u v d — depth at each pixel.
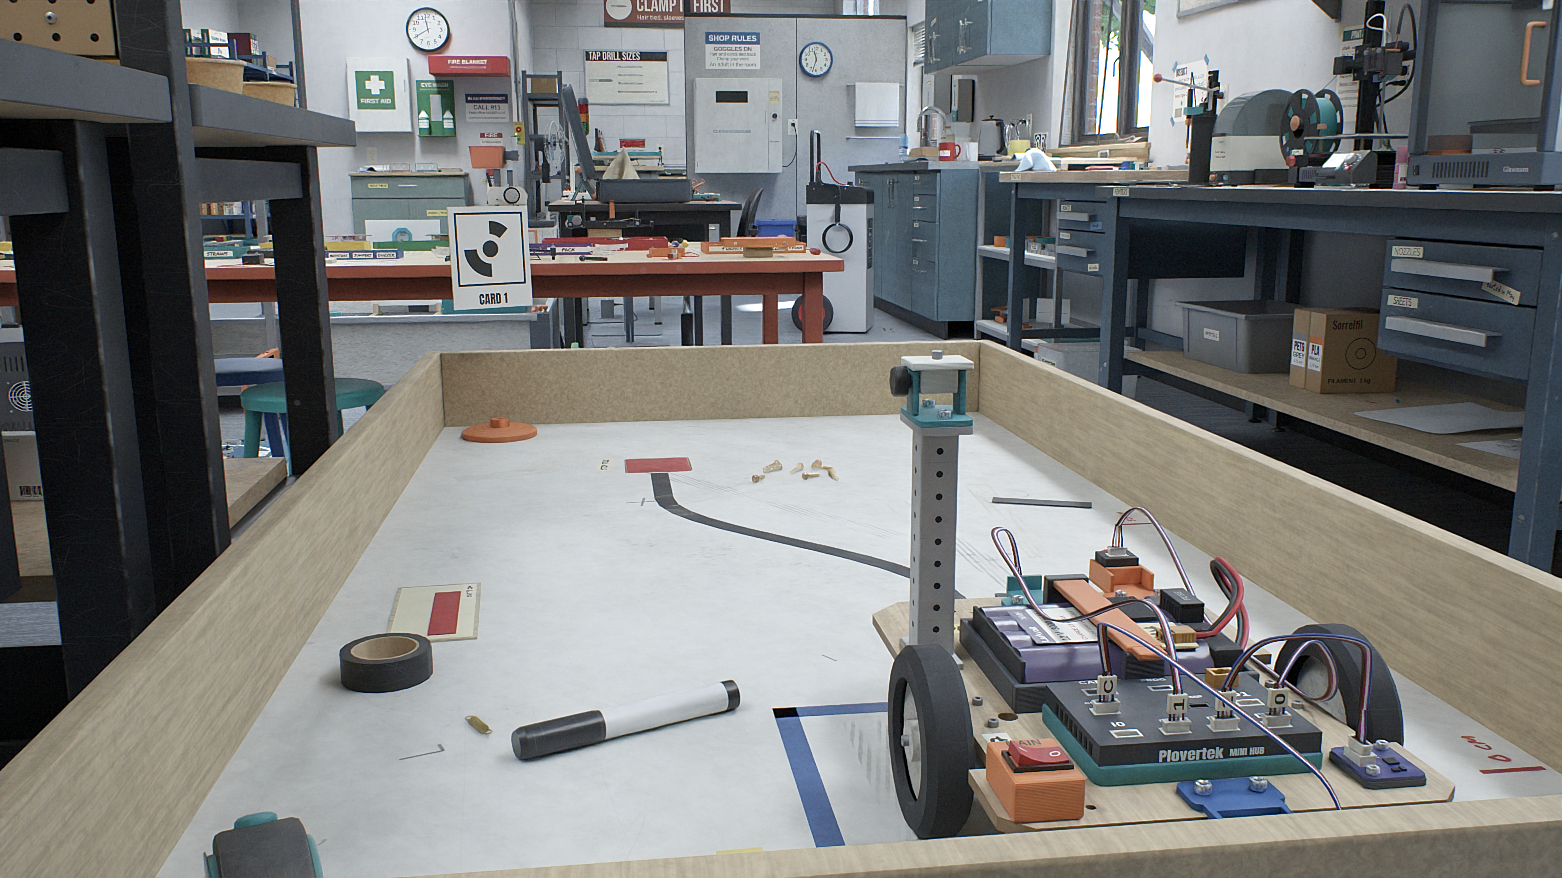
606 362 1.647
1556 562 2.810
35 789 0.465
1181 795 0.532
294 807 0.645
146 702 0.577
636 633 0.890
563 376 1.643
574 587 0.991
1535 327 2.222
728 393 1.676
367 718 0.751
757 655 0.848
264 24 11.739
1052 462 1.419
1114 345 4.117
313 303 1.537
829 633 0.888
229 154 1.500
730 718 0.749
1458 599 0.754
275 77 11.830
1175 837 0.423
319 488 0.929
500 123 9.230
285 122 1.231
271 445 3.126
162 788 0.593
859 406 1.703
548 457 1.454
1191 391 5.011
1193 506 1.094
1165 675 0.628
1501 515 3.200
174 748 0.611
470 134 9.218
